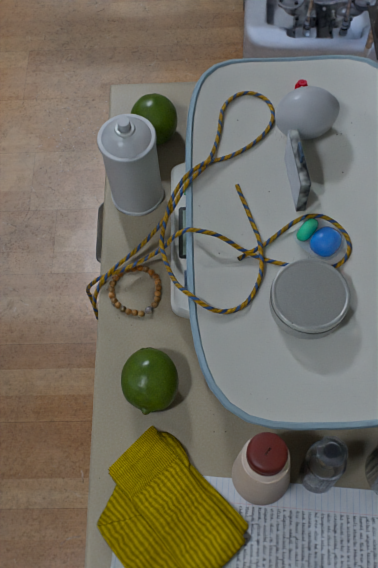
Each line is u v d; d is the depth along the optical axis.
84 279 1.707
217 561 0.650
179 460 0.698
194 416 0.733
